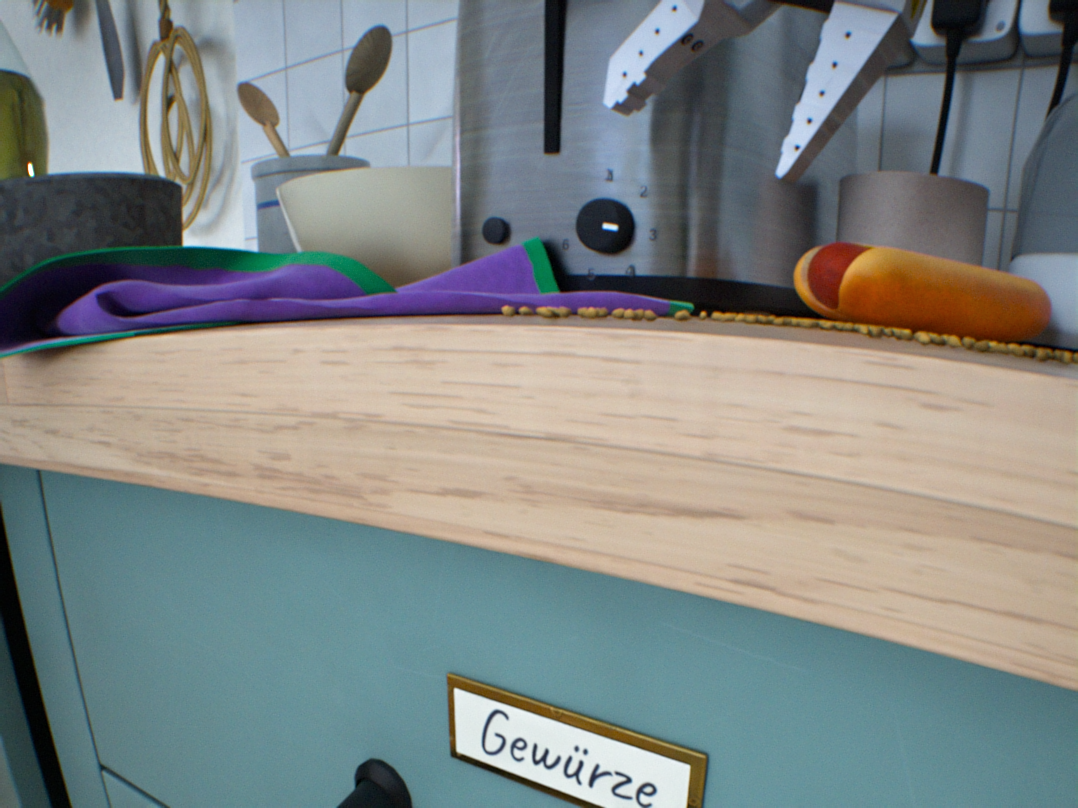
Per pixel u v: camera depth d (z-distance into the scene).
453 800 0.222
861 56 0.231
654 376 0.124
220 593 0.252
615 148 0.326
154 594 0.276
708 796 0.174
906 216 0.365
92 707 0.342
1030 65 0.488
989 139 0.522
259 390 0.176
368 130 0.829
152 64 0.931
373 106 0.813
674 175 0.323
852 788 0.154
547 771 0.195
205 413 0.190
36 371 0.234
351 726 0.236
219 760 0.289
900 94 0.543
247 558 0.237
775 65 0.324
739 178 0.330
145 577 0.276
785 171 0.263
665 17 0.257
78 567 0.306
